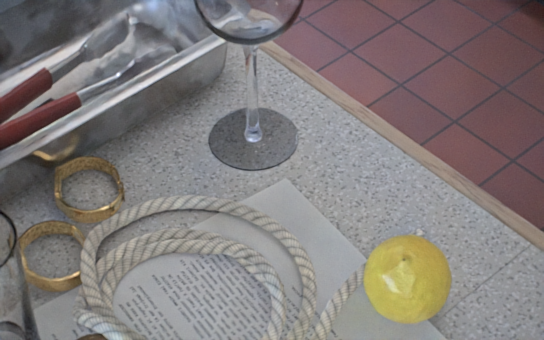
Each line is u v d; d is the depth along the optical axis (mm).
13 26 955
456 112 2247
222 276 816
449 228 845
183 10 995
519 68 2339
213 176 889
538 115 2236
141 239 830
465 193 871
